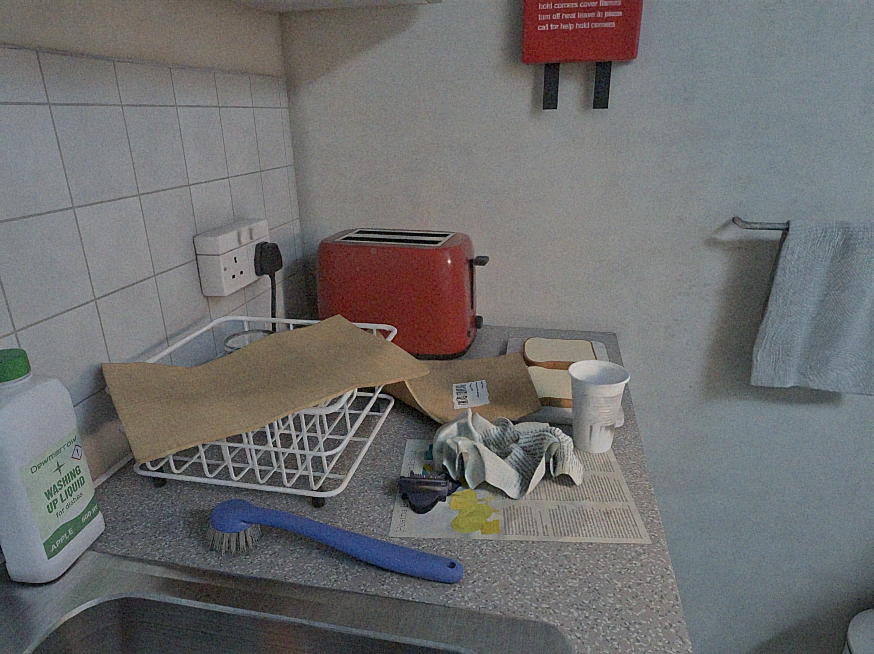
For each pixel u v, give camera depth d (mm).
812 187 931
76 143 590
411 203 1076
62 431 505
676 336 1061
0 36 514
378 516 585
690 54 901
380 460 680
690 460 1143
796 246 902
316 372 606
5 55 510
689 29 890
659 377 1096
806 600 1200
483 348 1000
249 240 861
